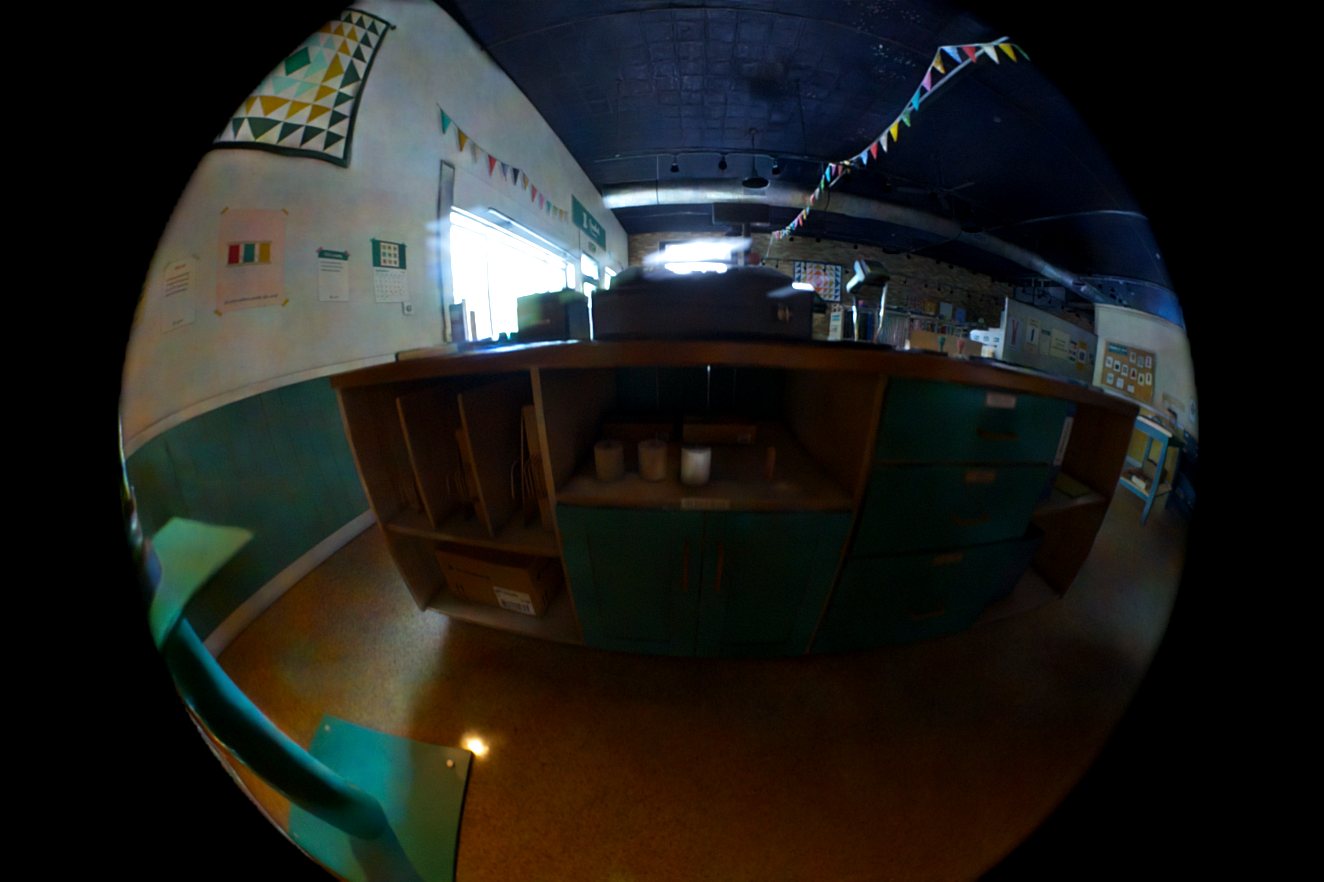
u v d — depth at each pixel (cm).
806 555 64.6
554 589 101.1
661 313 52.7
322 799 17.6
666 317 52.9
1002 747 36.4
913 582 64.5
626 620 77.0
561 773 55.2
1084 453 63.4
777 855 34.0
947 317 572.8
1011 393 45.9
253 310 71.8
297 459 105.7
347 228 112.9
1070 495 57.4
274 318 84.5
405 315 174.2
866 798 41.8
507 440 83.0
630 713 73.0
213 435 58.8
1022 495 53.0
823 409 77.7
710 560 66.4
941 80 123.7
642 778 55.4
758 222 74.1
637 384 120.8
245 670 44.3
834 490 65.1
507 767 54.4
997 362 76.0
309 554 107.9
